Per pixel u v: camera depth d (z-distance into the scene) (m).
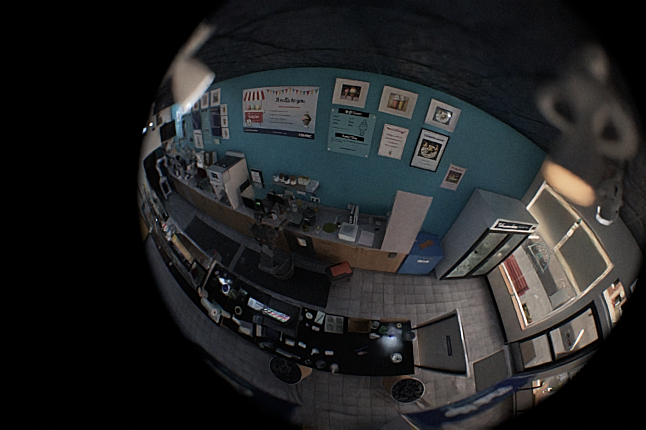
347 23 0.315
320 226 2.224
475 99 1.240
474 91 0.941
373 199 2.504
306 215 2.092
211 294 0.629
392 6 0.198
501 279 2.569
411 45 0.472
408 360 1.030
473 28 0.210
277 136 1.792
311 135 1.847
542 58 0.160
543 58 0.157
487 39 0.232
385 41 0.483
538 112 0.561
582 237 1.095
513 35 0.153
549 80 0.219
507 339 1.563
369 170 2.203
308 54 0.743
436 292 2.635
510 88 0.513
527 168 2.218
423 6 0.181
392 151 2.031
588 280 0.686
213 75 0.482
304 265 2.399
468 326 2.010
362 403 0.580
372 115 1.742
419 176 2.285
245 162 1.903
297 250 2.371
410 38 0.401
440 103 1.663
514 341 1.378
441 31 0.290
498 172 2.266
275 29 0.245
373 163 2.143
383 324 1.405
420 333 1.315
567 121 0.354
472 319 2.143
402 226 2.013
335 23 0.307
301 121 1.717
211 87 0.926
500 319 2.048
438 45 0.401
